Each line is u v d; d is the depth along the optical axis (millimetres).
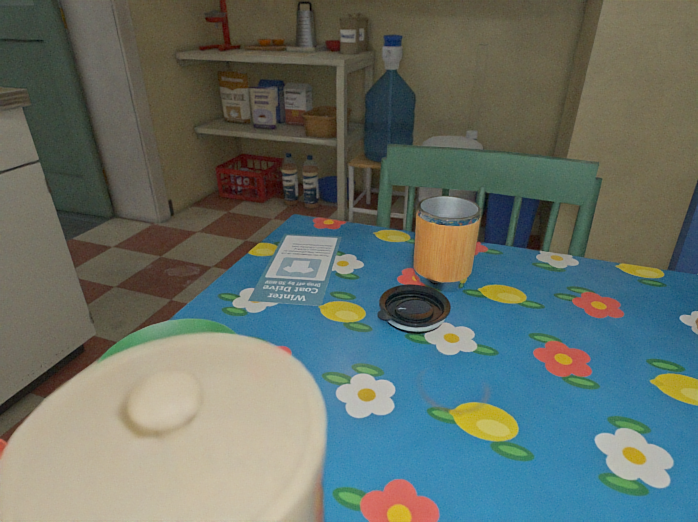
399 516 366
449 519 364
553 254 747
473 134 2579
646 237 1957
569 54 2403
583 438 432
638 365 519
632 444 426
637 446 424
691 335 566
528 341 555
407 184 916
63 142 2598
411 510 370
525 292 649
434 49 2609
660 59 1668
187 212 2839
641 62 1690
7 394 1358
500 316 599
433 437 433
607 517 366
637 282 672
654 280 677
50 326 1455
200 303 624
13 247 1302
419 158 887
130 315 1907
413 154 886
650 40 1653
